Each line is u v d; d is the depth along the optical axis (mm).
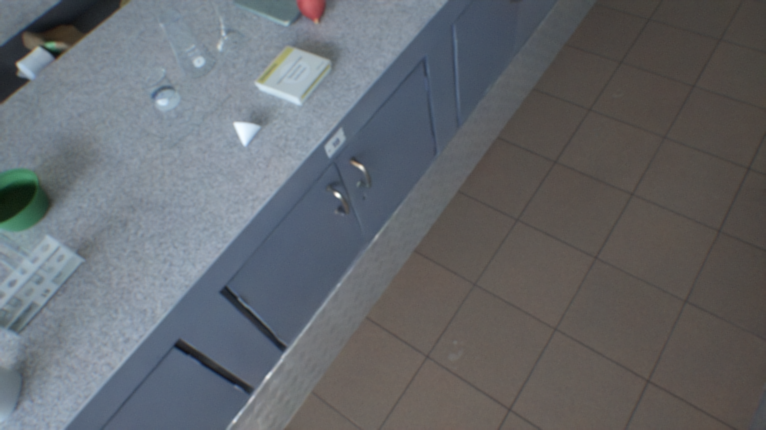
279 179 1081
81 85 1323
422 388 1691
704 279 1742
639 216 1891
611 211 1916
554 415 1595
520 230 1929
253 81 1242
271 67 1220
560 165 2048
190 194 1094
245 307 1297
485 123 1978
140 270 1015
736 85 2124
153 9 1446
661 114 2104
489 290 1828
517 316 1767
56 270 1001
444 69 1502
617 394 1600
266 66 1262
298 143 1123
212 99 1230
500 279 1843
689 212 1871
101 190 1134
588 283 1791
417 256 1934
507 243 1910
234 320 1192
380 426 1650
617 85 2211
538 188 2009
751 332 1637
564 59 2327
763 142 1973
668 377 1604
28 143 1242
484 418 1619
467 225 1971
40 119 1280
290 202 1125
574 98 2208
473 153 2015
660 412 1559
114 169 1160
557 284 1804
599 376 1634
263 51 1292
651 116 2106
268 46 1299
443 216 2005
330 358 1748
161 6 1448
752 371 1580
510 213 1971
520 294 1805
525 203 1984
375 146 1371
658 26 2349
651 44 2300
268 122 1167
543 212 1954
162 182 1121
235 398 1350
